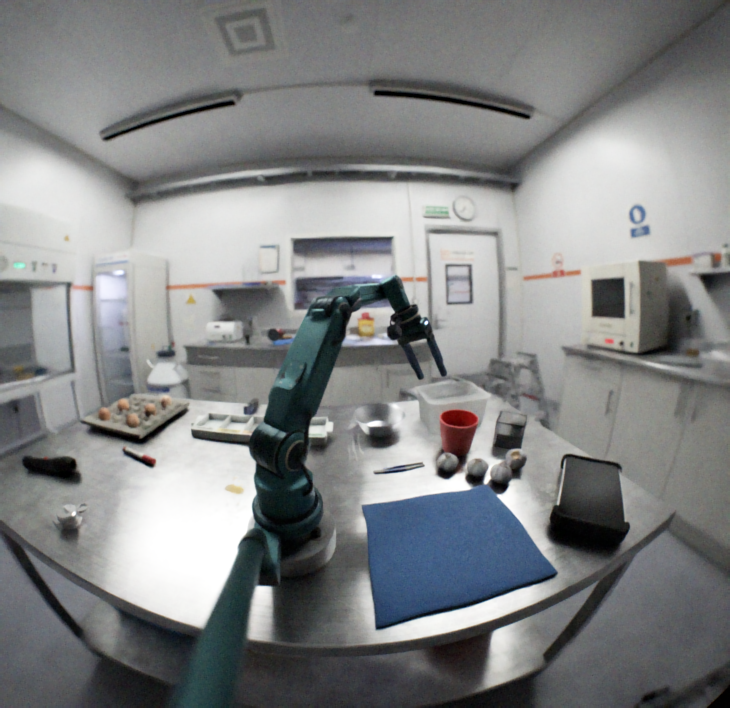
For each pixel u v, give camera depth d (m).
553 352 2.236
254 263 2.748
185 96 1.493
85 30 0.622
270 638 0.154
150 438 0.594
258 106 1.795
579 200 1.766
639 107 0.912
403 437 0.683
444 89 1.576
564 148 1.806
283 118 2.003
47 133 1.225
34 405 1.234
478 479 0.453
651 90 0.763
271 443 0.293
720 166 0.482
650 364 0.785
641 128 0.961
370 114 2.003
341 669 0.317
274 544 0.247
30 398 1.207
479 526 0.320
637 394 0.862
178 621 0.147
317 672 0.305
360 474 0.523
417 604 0.199
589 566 0.171
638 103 0.907
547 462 0.447
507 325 2.807
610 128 1.233
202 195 2.730
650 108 0.829
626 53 0.724
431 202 2.783
